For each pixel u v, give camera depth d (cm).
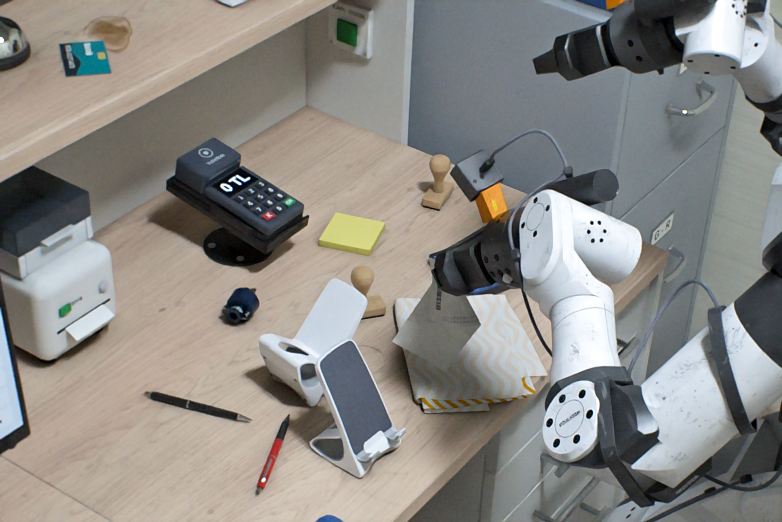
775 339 127.6
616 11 173.8
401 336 188.6
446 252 169.8
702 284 142.1
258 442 178.8
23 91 174.4
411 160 233.3
